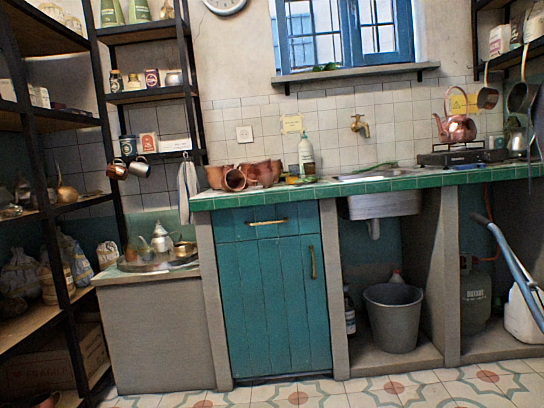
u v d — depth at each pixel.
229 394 1.514
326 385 1.508
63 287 1.320
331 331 1.489
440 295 1.508
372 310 1.609
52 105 1.649
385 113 1.852
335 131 1.864
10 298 1.441
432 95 1.840
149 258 1.539
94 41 1.616
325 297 1.473
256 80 1.834
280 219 1.422
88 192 1.781
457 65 1.829
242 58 1.817
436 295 1.551
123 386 1.555
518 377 1.418
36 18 1.356
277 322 1.488
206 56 1.814
